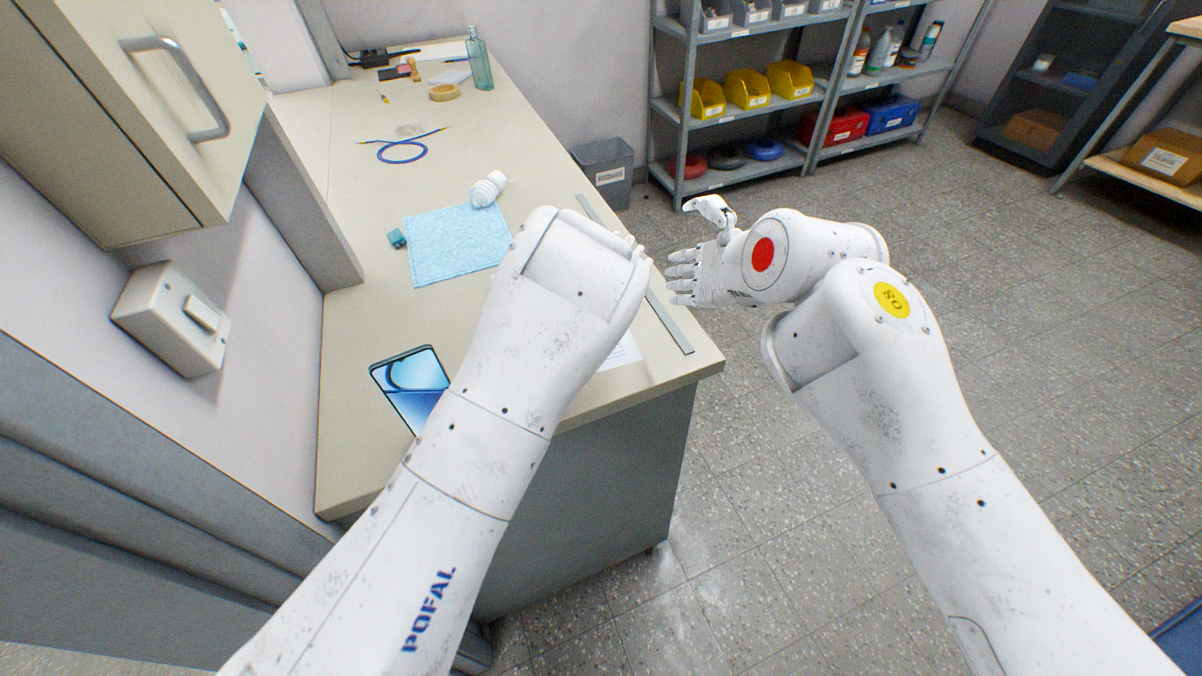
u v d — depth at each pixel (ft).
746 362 6.265
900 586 4.341
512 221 3.281
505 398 0.895
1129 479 4.950
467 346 2.468
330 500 1.904
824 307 1.027
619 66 7.886
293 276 2.461
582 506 3.031
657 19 7.458
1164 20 7.073
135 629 1.506
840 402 1.011
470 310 2.661
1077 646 0.741
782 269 1.110
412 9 6.261
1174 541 4.512
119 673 4.119
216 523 1.344
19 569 1.133
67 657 4.219
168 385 1.318
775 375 1.158
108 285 1.222
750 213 8.736
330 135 4.448
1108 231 7.915
